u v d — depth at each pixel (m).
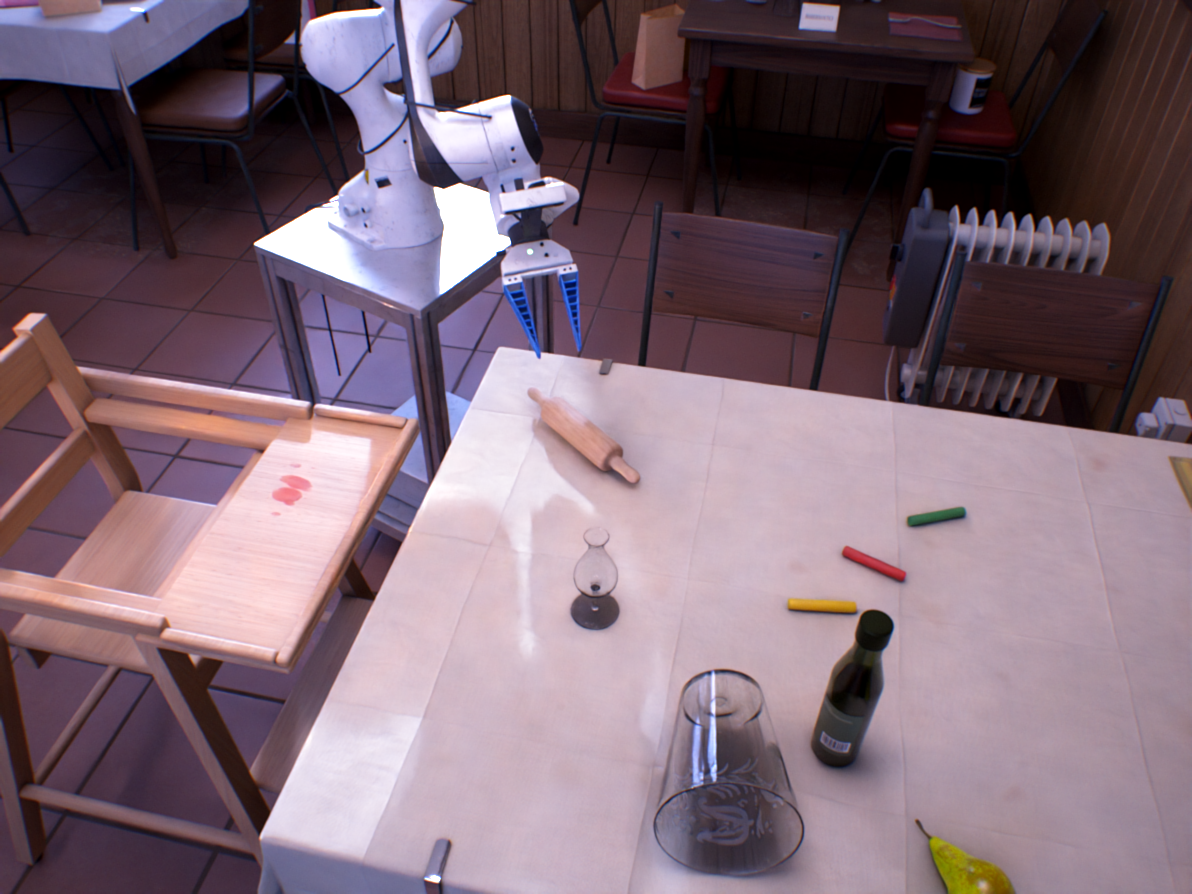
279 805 0.931
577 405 1.396
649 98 3.007
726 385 1.436
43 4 2.605
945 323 1.648
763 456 1.319
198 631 1.104
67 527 2.212
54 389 1.390
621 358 2.730
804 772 0.966
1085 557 1.189
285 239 1.729
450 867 0.889
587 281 3.032
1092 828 0.925
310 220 1.782
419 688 1.034
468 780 0.954
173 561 1.408
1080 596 1.142
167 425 1.396
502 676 1.047
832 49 2.578
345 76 1.507
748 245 1.710
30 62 2.646
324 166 3.344
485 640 1.082
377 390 2.607
